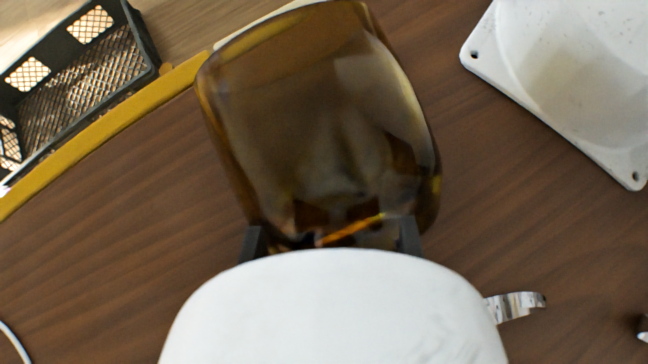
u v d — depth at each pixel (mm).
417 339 60
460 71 204
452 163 194
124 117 221
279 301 68
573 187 185
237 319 67
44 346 194
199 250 197
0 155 1005
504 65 197
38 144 1144
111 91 1147
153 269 197
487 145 194
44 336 195
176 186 206
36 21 1284
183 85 221
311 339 60
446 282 74
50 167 220
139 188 208
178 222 202
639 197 179
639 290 168
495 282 180
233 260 195
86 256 203
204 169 206
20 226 212
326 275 72
